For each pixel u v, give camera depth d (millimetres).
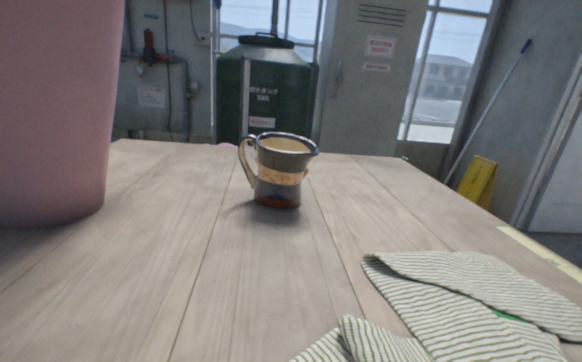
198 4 2064
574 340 238
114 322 216
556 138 1948
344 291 272
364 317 245
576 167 2028
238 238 341
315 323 233
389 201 497
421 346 217
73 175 320
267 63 1652
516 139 2173
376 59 1943
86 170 330
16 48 241
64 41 261
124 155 600
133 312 226
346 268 306
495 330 228
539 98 2010
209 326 220
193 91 2276
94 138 322
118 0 298
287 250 327
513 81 2228
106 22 288
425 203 504
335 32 1859
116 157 583
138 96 2253
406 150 2782
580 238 2171
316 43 2239
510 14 2291
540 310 262
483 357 205
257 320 230
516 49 2217
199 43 2125
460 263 319
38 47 248
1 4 225
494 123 2387
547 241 2072
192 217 379
